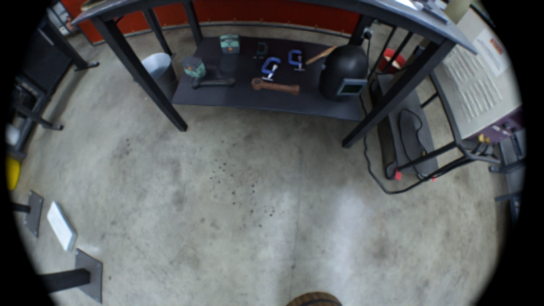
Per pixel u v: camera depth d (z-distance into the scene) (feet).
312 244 2.804
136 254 2.601
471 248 2.464
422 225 2.837
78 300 1.939
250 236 2.855
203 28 5.094
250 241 2.822
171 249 2.701
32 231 2.296
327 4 1.031
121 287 2.293
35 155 3.252
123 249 2.607
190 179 3.207
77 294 1.998
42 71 3.403
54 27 2.581
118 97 3.999
